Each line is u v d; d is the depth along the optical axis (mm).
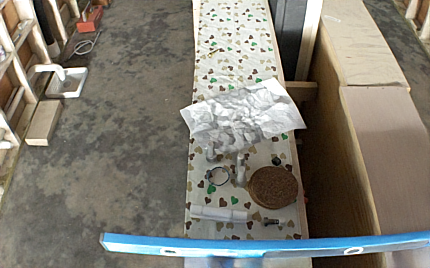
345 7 1517
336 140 1239
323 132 1481
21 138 2220
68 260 1727
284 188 896
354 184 1045
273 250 753
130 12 3261
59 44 2909
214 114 1079
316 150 1596
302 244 755
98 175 2083
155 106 2442
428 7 2934
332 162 1292
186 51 2831
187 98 2488
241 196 903
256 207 882
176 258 1762
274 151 992
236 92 1138
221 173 947
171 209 1945
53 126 2295
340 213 1181
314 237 1555
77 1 3387
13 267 1669
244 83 1167
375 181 925
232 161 971
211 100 1116
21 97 2347
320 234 1449
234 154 986
